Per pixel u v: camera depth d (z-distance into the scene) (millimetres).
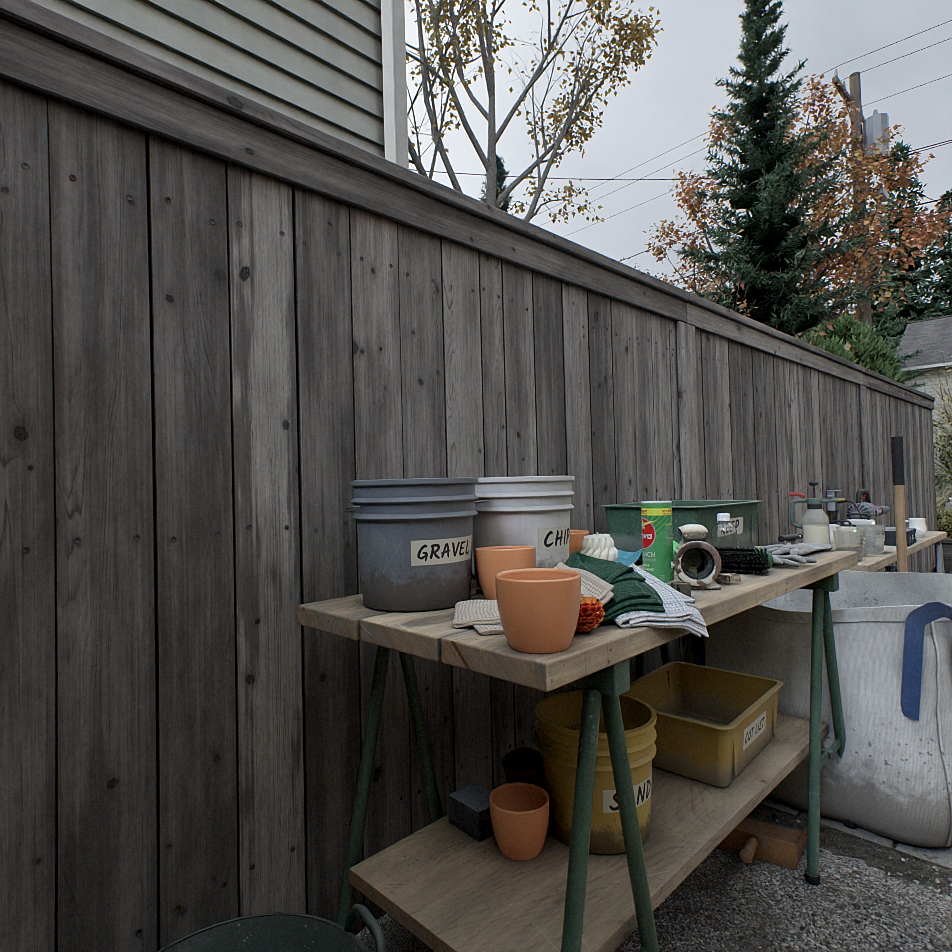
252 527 1210
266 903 1208
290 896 1243
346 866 1208
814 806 1584
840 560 1679
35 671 958
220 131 1176
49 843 965
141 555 1069
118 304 1057
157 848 1084
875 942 1361
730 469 2830
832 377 4002
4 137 955
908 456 5554
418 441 1518
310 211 1324
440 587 1110
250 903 1185
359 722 1369
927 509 6091
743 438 2946
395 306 1479
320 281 1336
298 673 1270
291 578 1265
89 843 1003
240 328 1207
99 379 1033
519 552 1147
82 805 998
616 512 1868
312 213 1328
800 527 3208
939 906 1469
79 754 996
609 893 1087
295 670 1265
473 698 1620
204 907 1125
